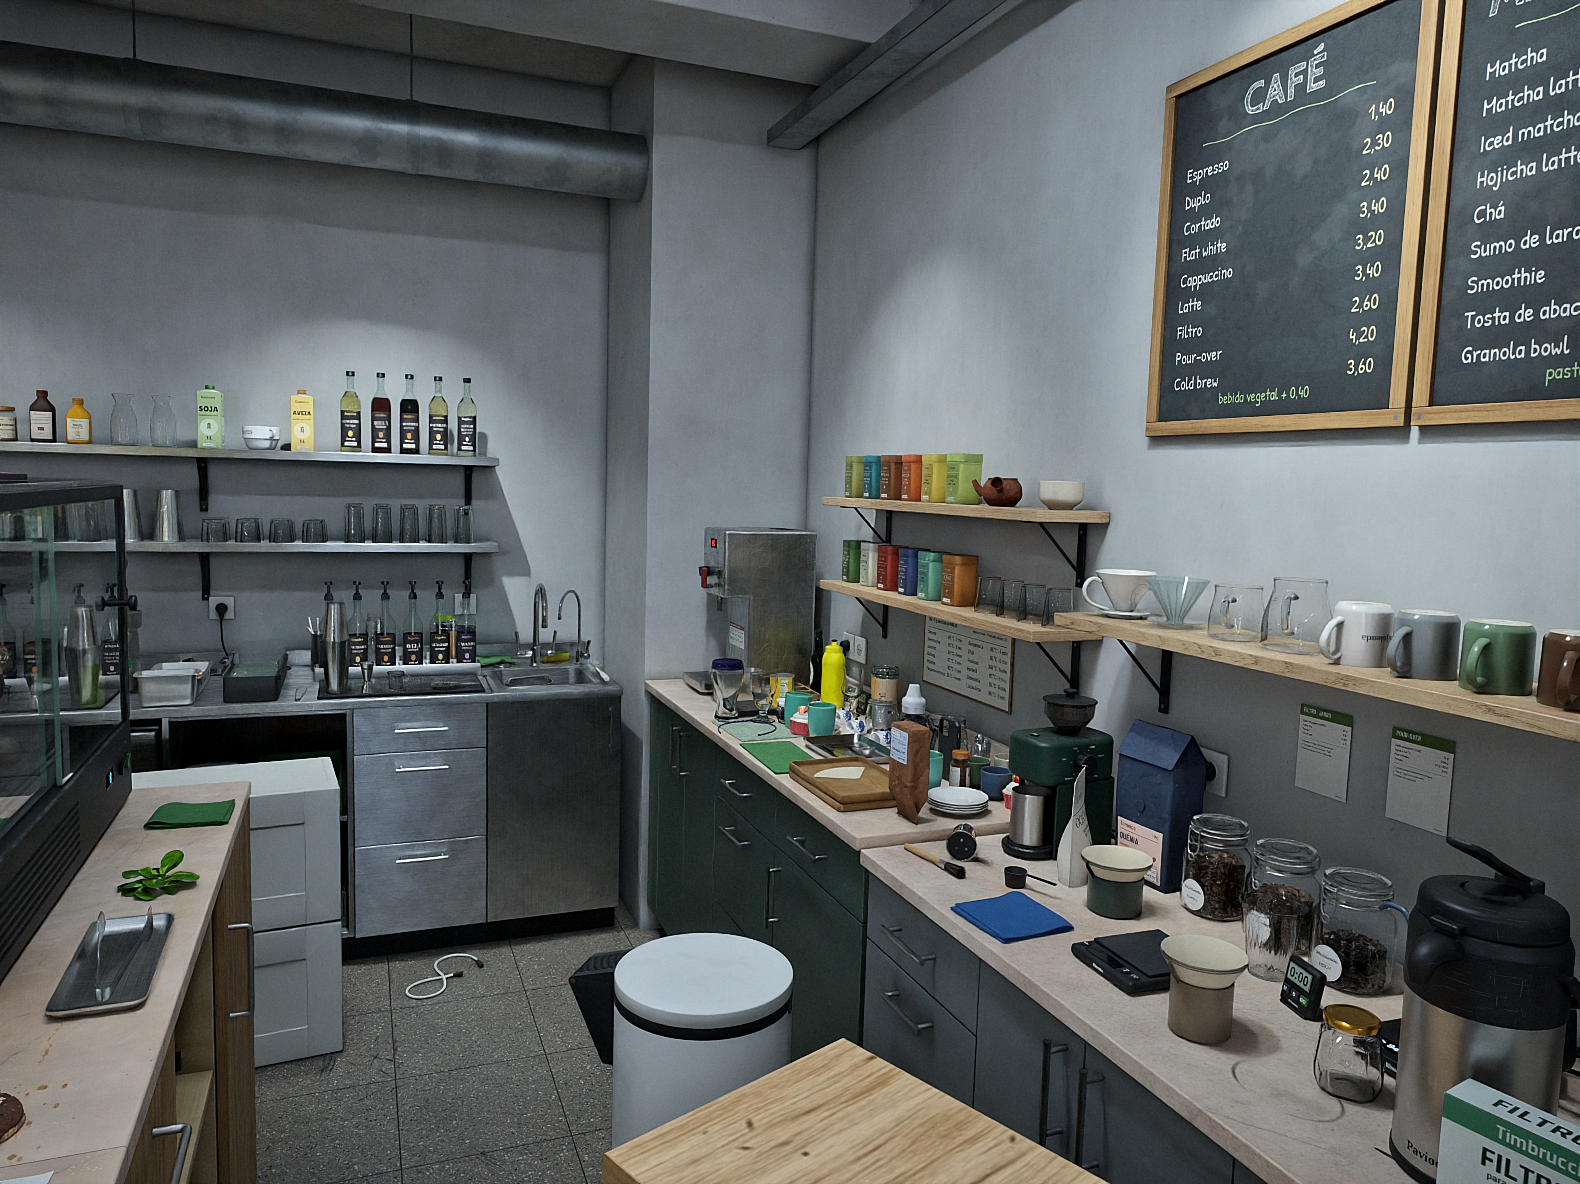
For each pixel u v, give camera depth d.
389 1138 2.635
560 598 4.337
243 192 3.784
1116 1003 1.548
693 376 3.750
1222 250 2.034
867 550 3.184
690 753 3.345
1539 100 1.488
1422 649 1.502
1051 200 2.548
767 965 2.087
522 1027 3.181
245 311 3.823
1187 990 1.442
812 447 3.895
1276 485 1.932
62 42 3.549
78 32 3.562
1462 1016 1.117
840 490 3.673
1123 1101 1.457
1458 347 1.601
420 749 3.536
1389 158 1.704
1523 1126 1.013
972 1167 1.232
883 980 2.123
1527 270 1.505
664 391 3.717
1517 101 1.516
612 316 4.216
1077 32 2.451
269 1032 2.935
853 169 3.555
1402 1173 1.177
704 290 3.734
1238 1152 1.237
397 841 3.538
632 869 3.986
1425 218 1.651
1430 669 1.499
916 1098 1.367
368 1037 3.100
